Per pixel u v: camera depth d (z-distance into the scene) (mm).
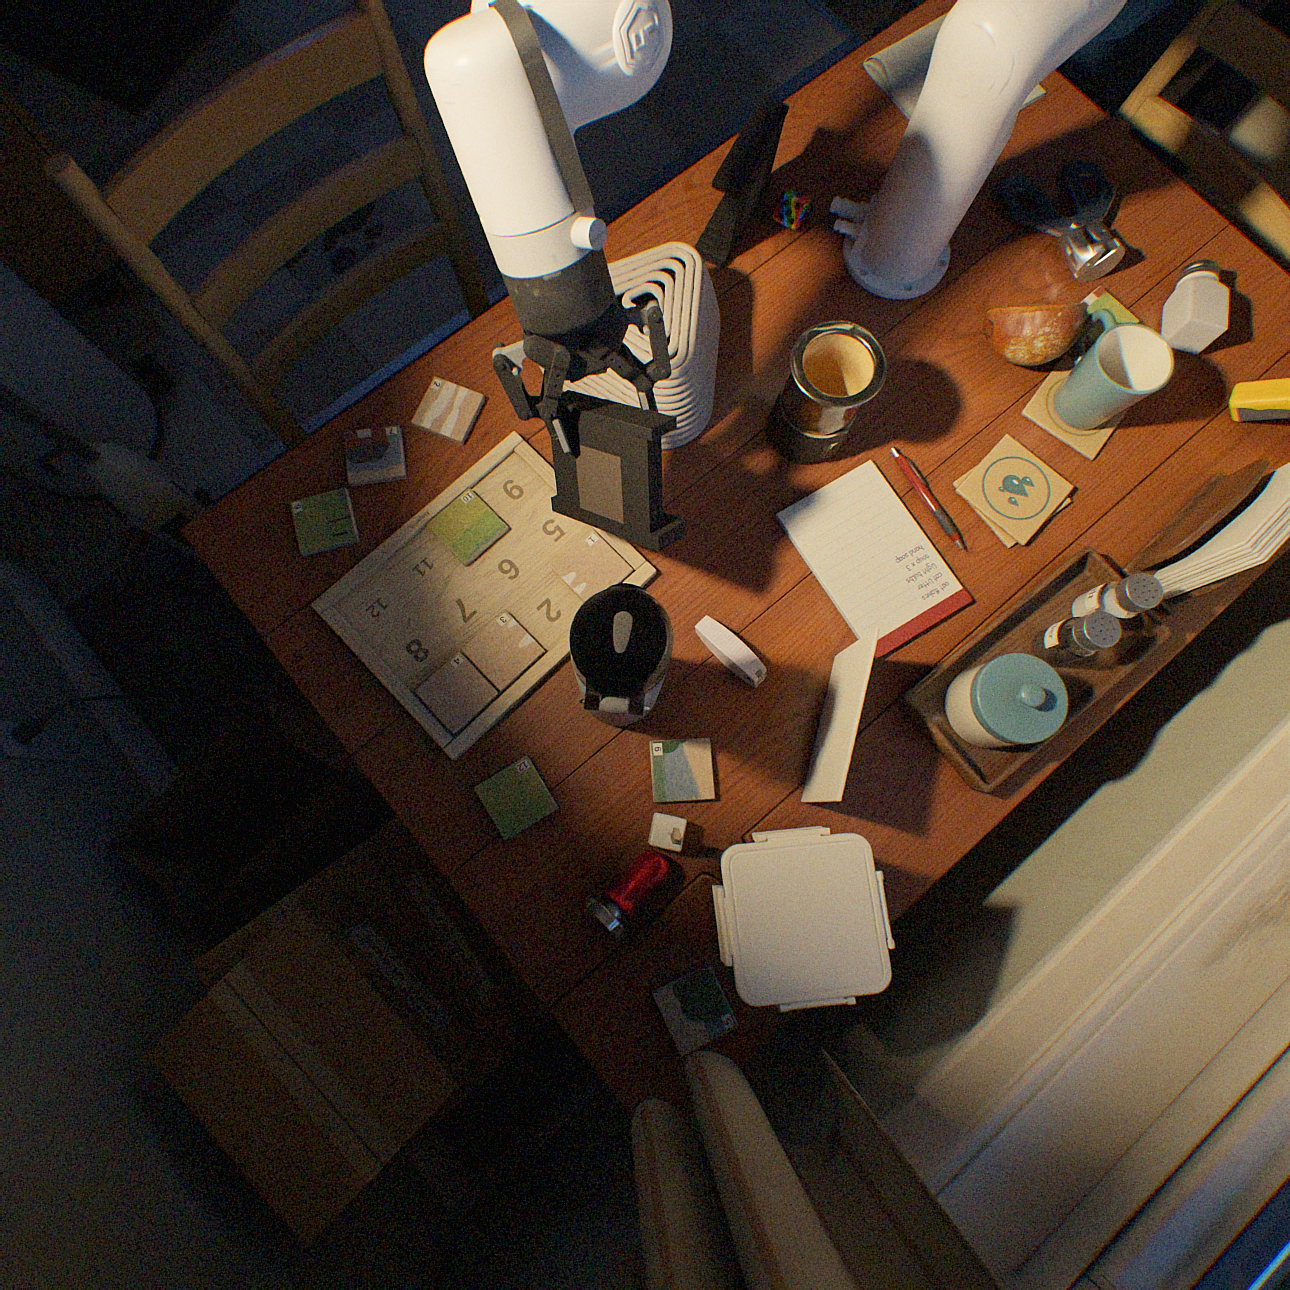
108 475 1049
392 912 1011
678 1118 544
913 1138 575
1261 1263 443
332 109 1825
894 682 808
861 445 863
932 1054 676
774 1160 408
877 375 735
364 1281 969
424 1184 1243
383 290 1729
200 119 777
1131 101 1139
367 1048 840
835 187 932
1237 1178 463
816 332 743
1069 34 630
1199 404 882
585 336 582
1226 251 925
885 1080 694
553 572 820
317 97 845
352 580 805
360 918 985
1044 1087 543
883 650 806
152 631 1557
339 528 818
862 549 829
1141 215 933
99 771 1278
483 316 886
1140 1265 454
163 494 1126
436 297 1728
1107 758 940
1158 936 573
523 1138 1323
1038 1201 527
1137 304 908
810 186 932
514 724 791
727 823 775
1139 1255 456
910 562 827
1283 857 578
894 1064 706
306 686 794
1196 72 1900
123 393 1512
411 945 1003
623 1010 737
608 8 441
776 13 1911
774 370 880
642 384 620
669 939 751
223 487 1621
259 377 1009
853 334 744
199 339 918
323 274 1734
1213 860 600
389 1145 820
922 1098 604
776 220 899
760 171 842
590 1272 788
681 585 825
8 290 1224
